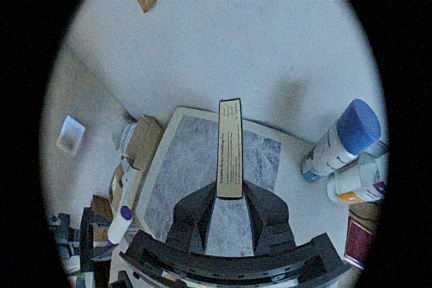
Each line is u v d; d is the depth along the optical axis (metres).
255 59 0.187
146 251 0.050
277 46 0.140
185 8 0.148
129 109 1.386
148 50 0.280
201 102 0.419
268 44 0.147
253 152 0.295
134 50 0.294
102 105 1.172
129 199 1.304
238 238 0.226
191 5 0.140
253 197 0.089
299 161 0.234
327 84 0.117
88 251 0.103
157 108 0.712
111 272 0.298
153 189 0.370
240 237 0.225
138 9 0.154
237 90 0.286
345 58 0.066
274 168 0.257
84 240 0.110
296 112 0.220
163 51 0.269
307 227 0.168
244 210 0.248
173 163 0.379
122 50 0.308
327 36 0.070
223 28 0.164
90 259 0.099
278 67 0.170
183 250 0.052
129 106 1.201
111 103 1.330
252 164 0.284
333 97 0.122
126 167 1.452
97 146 1.203
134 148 0.973
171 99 0.510
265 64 0.183
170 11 0.158
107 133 1.365
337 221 0.131
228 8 0.128
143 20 0.183
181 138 0.409
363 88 0.062
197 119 0.416
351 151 0.070
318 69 0.115
